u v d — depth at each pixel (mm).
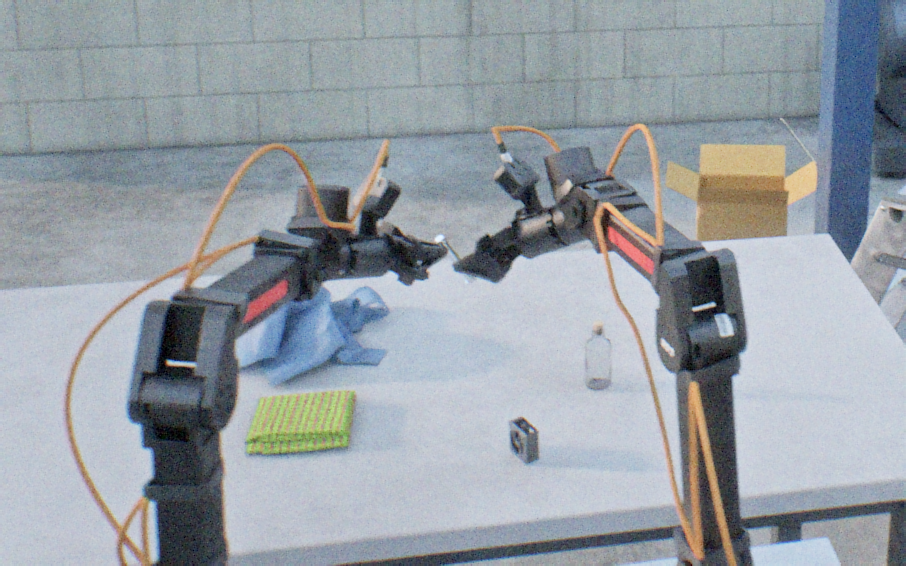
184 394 1204
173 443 1210
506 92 5053
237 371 1251
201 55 4769
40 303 2089
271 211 4285
